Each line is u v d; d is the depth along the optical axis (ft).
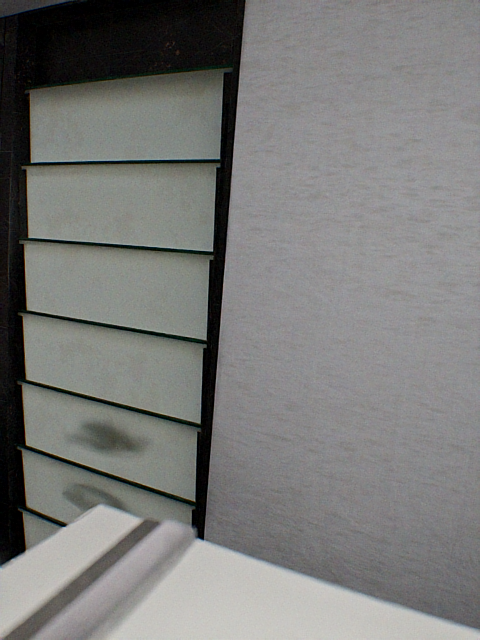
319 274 1.902
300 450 2.011
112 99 2.489
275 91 1.898
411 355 1.786
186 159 2.372
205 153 2.323
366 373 1.864
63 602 0.543
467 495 1.750
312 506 2.013
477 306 1.674
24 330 2.924
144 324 2.573
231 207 2.029
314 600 0.636
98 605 0.525
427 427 1.787
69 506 2.942
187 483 2.557
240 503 2.156
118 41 2.526
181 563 0.694
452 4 1.601
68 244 2.697
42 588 0.613
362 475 1.910
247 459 2.119
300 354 1.969
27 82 2.767
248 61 1.931
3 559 3.157
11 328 2.924
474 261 1.664
